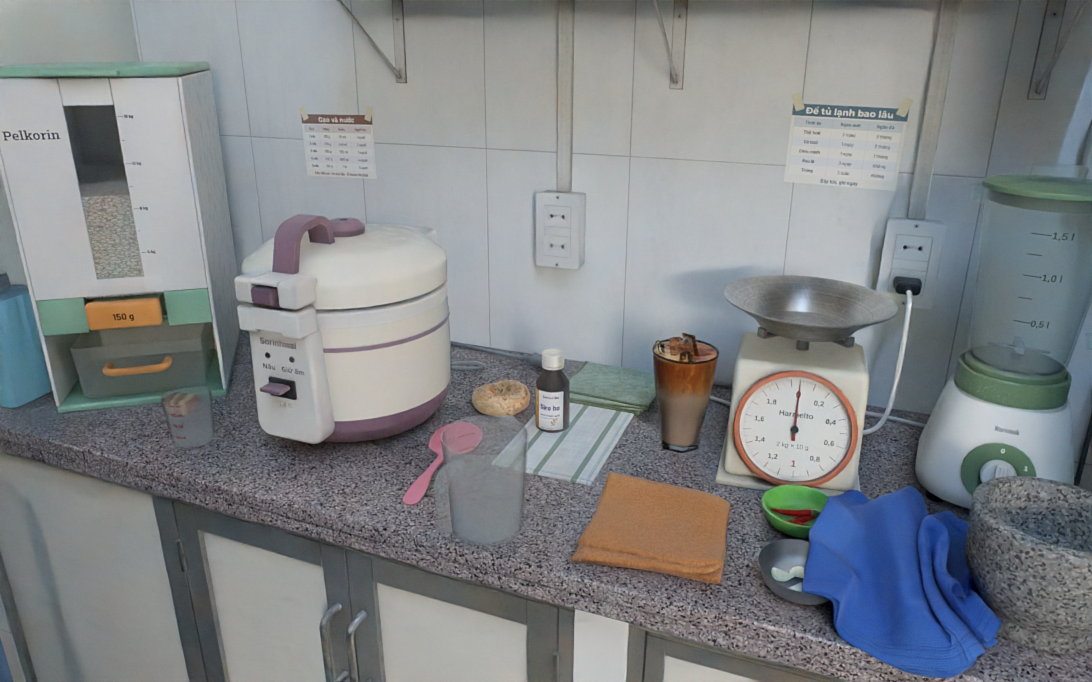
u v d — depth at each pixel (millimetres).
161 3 1452
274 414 1009
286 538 985
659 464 1022
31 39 1313
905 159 1069
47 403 1185
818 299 1036
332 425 1008
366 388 1003
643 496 908
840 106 1078
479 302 1400
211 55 1447
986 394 885
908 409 1176
